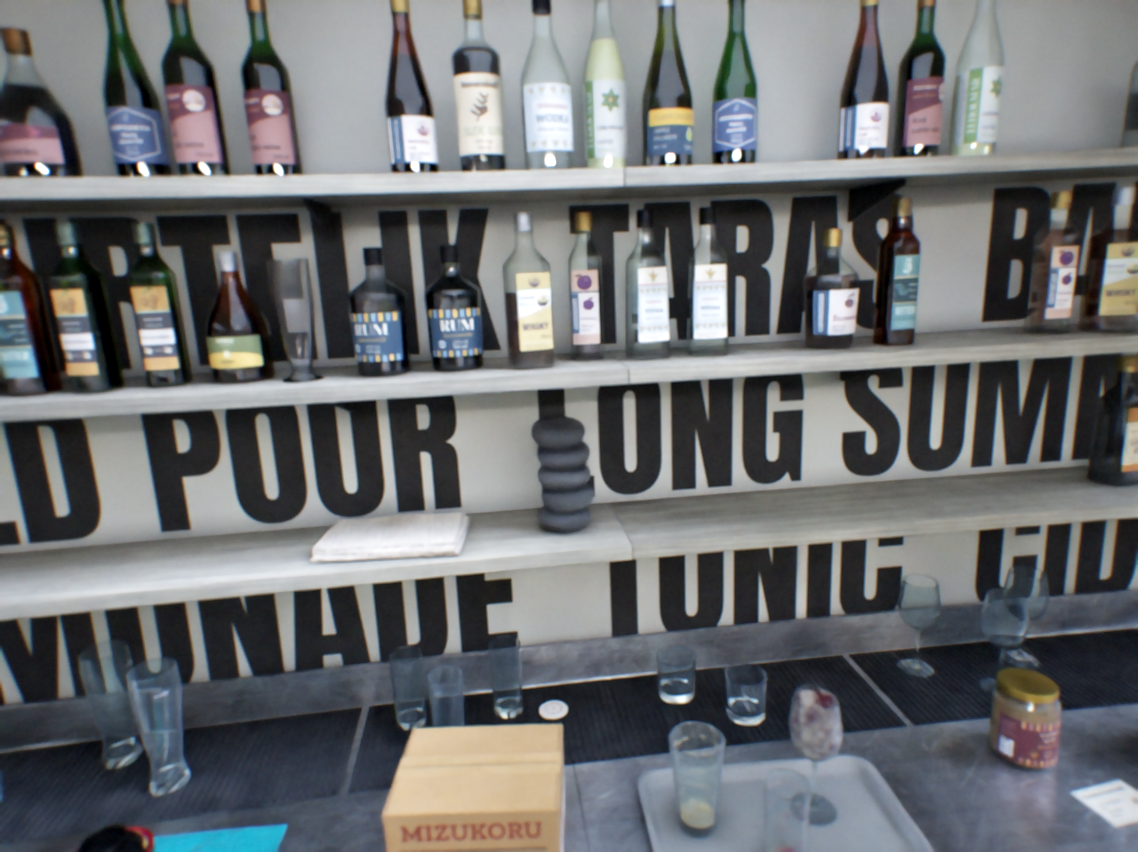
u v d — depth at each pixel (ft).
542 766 3.638
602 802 4.063
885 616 5.424
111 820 4.124
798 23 4.492
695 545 4.294
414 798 3.467
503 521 4.714
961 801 3.997
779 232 4.752
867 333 4.979
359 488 4.764
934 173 3.995
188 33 4.098
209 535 4.707
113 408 3.720
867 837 3.756
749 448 5.051
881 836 3.761
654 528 4.486
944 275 4.958
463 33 4.267
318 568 4.105
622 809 4.007
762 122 4.589
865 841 3.732
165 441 4.548
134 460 4.550
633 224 4.622
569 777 4.265
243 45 4.142
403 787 3.542
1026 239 4.976
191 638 4.839
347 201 4.052
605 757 4.409
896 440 5.178
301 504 4.739
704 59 4.466
